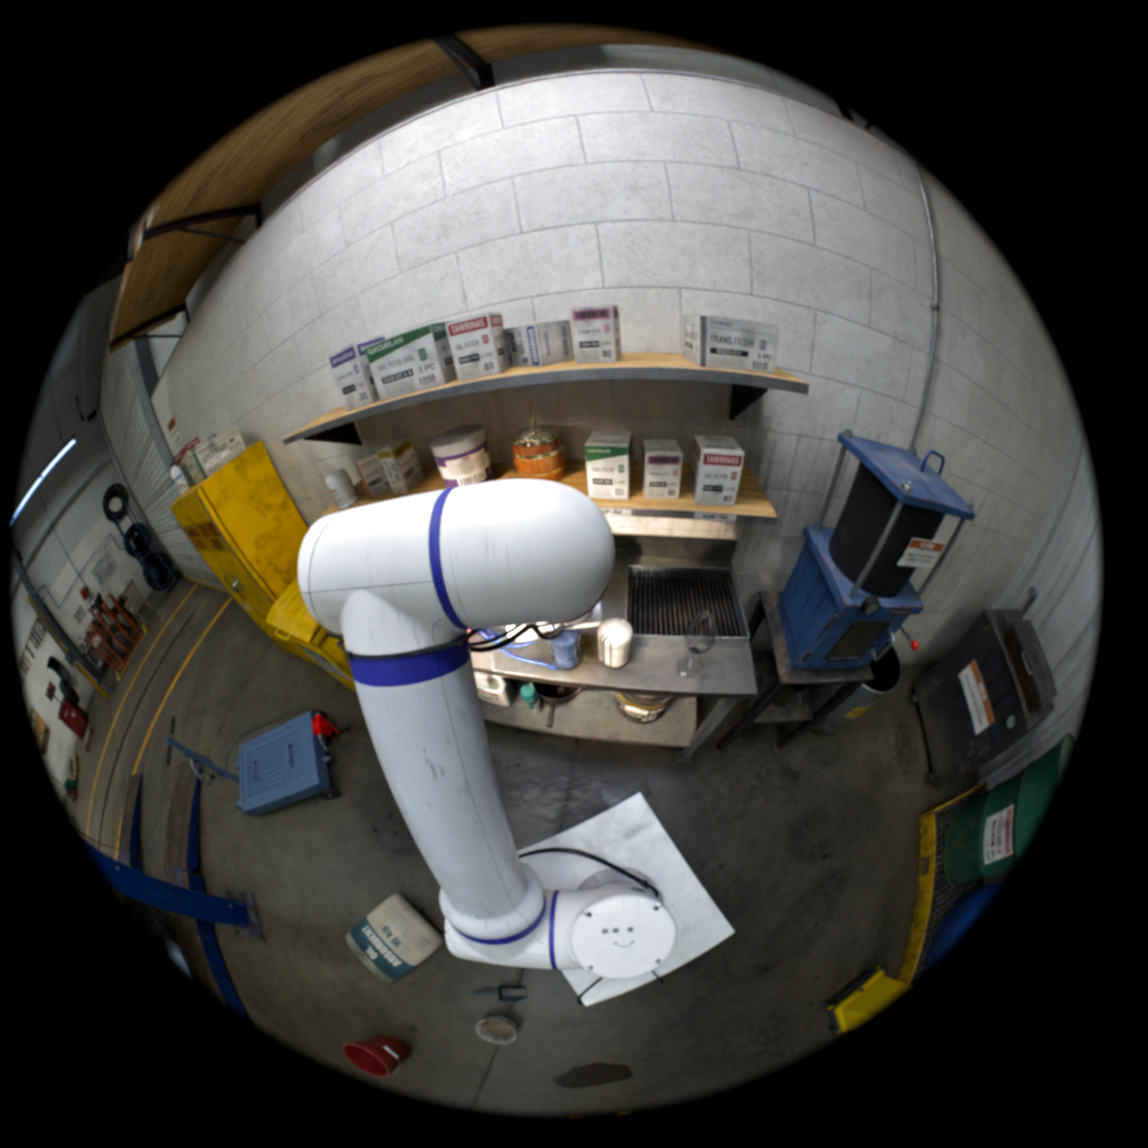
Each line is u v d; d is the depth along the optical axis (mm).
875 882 532
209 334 725
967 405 388
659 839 550
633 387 837
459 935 264
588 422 946
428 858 248
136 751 1113
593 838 576
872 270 325
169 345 804
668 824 1179
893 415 595
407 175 392
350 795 1369
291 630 1194
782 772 1217
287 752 1351
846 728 1256
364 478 1005
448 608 221
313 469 1296
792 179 234
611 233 529
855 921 419
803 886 731
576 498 226
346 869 1023
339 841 1145
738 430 840
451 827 239
